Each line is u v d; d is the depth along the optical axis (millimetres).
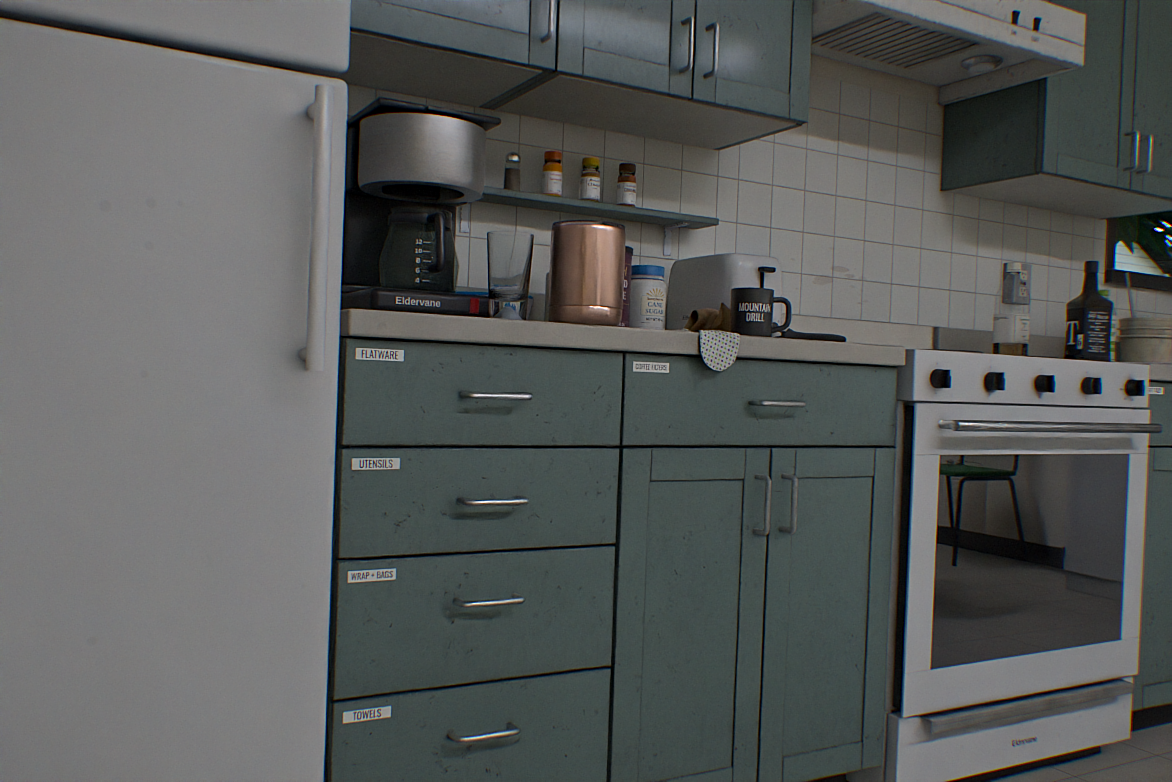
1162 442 2368
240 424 1212
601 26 1921
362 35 1713
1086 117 2647
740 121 2179
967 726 2028
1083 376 2170
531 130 2213
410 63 1858
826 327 2658
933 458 1941
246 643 1223
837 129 2651
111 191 1135
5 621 1097
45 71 1099
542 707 1576
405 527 1456
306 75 1239
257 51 1210
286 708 1250
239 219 1204
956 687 1994
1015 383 2061
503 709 1543
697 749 1727
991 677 2045
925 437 1929
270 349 1226
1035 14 2366
